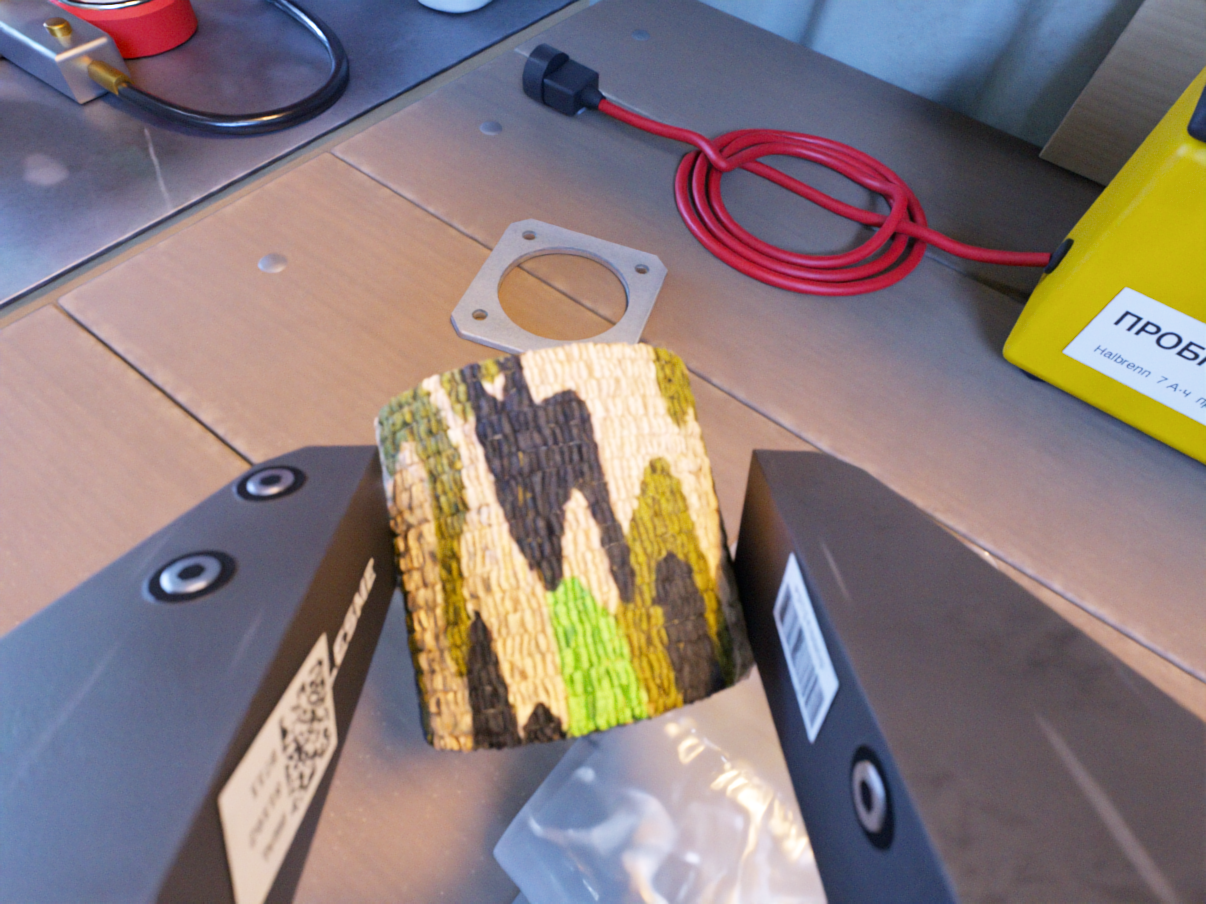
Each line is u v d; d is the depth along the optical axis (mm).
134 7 377
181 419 241
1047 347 268
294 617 68
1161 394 253
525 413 90
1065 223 350
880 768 58
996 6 369
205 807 51
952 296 312
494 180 329
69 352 253
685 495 96
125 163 343
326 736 76
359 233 301
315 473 90
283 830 65
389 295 282
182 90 381
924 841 51
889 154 370
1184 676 221
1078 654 67
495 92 370
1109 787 55
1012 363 283
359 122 391
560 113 365
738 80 399
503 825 181
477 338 269
